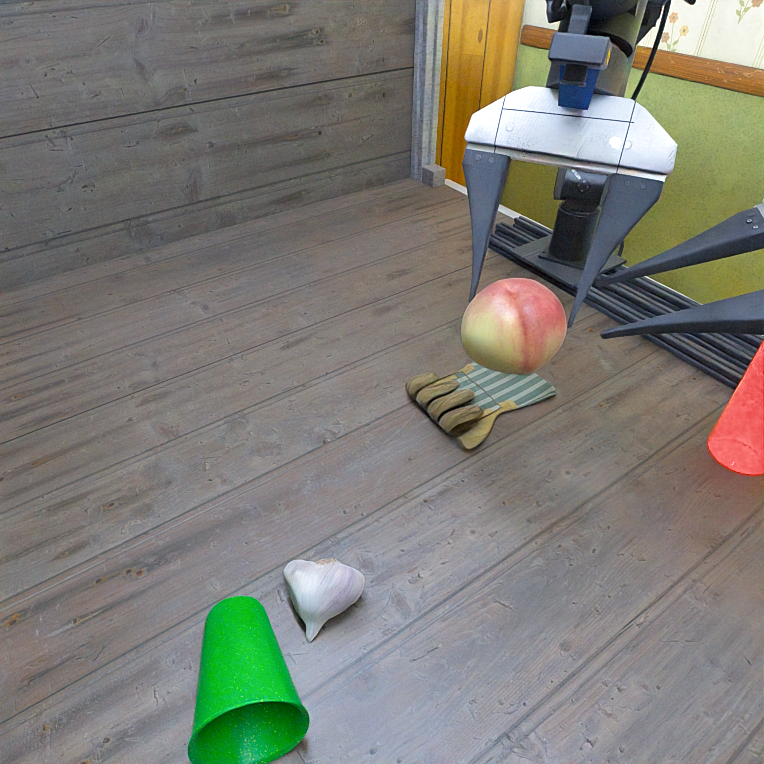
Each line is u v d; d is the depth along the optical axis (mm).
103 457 627
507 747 408
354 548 537
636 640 467
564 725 419
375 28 1017
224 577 515
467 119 1604
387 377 729
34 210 866
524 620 482
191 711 428
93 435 653
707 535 544
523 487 591
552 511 568
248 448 636
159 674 449
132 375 736
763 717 421
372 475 605
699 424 660
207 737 393
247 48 913
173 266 956
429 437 648
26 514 568
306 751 407
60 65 783
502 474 605
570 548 535
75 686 442
